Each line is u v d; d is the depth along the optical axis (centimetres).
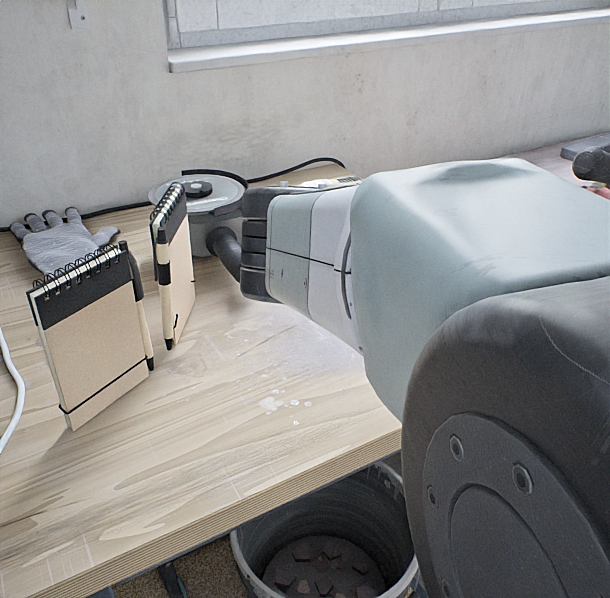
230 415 54.4
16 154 83.9
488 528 9.8
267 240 33.1
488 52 118.4
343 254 19.1
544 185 16.8
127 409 55.1
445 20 120.5
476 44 115.9
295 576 106.5
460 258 13.2
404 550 101.8
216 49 95.5
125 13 82.3
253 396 56.6
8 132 82.1
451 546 11.5
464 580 11.0
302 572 109.2
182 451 50.8
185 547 45.8
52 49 79.9
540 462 8.2
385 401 17.4
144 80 87.8
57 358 48.4
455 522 11.0
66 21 79.2
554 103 135.5
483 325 9.6
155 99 90.0
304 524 116.5
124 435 52.4
